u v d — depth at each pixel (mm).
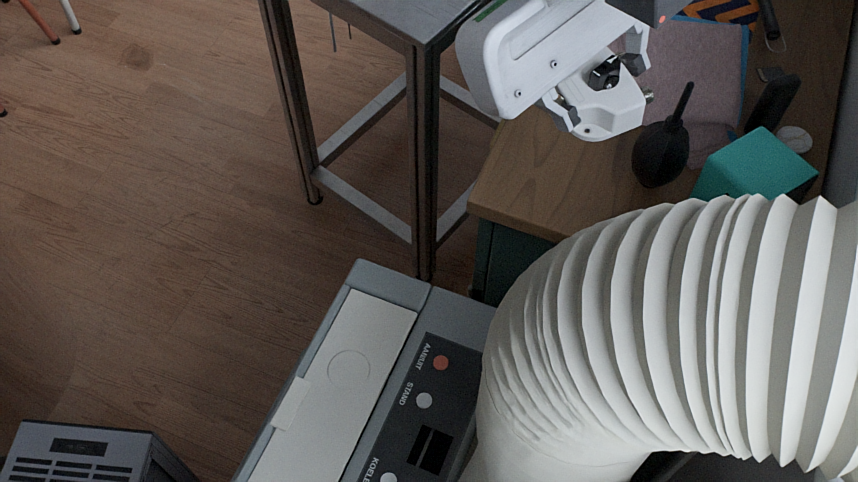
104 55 2153
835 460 319
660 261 347
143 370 1642
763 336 311
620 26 610
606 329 359
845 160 828
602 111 633
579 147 869
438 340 866
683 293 330
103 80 2101
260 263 1786
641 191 836
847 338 295
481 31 561
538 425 429
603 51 658
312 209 1869
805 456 325
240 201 1881
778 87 804
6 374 1324
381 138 1990
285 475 785
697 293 330
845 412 303
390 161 1949
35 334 1384
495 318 460
